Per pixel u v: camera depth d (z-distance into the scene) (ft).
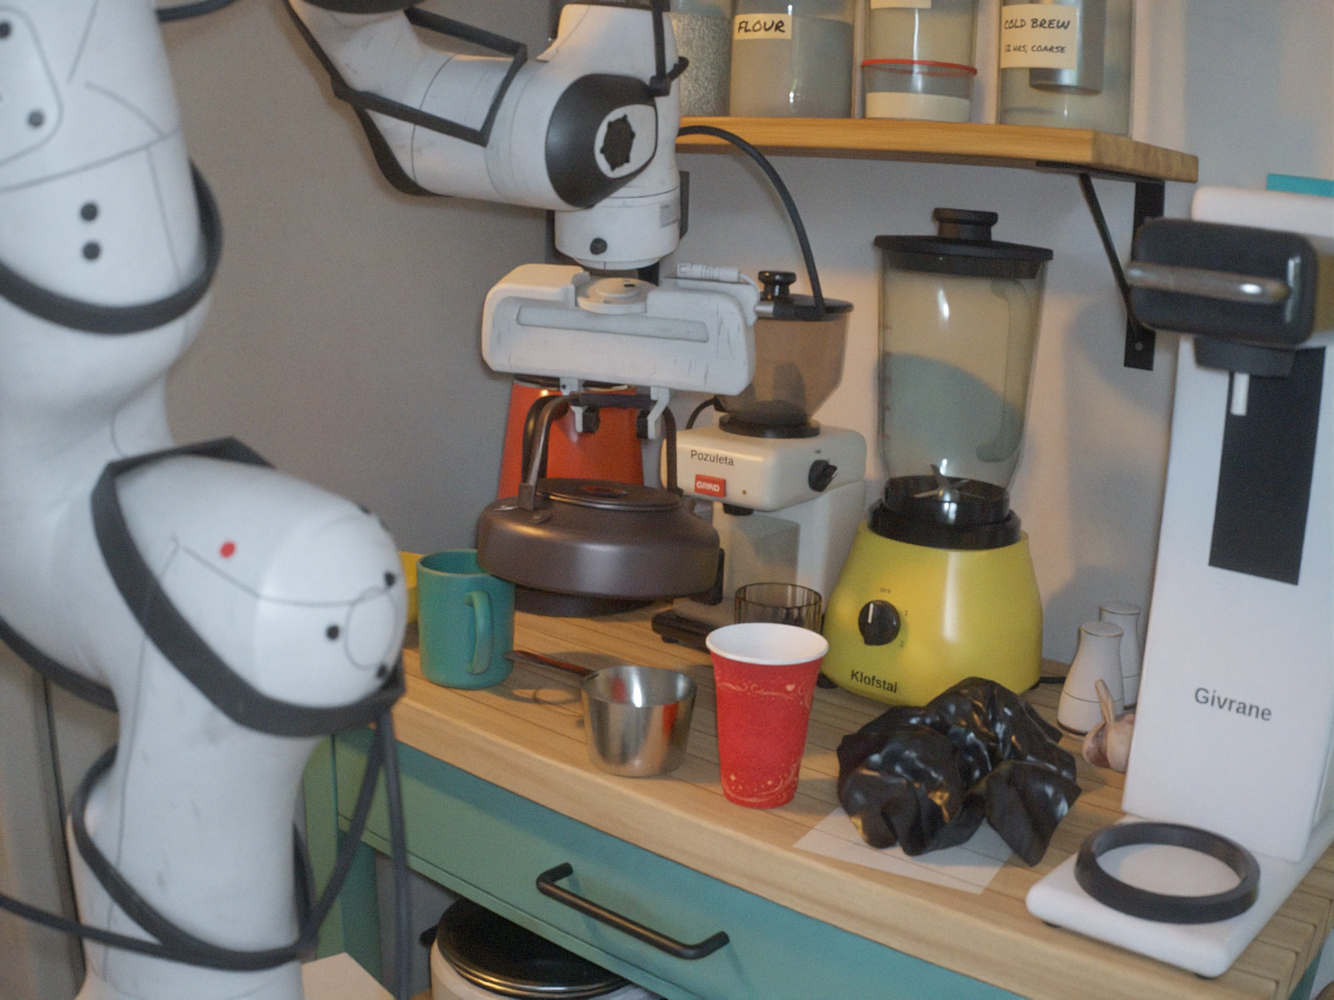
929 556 3.535
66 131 1.515
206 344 4.041
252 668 1.694
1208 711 2.641
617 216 3.086
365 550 1.787
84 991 2.061
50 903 3.884
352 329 4.460
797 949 2.981
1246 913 2.361
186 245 1.713
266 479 1.817
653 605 4.487
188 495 1.783
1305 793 2.509
